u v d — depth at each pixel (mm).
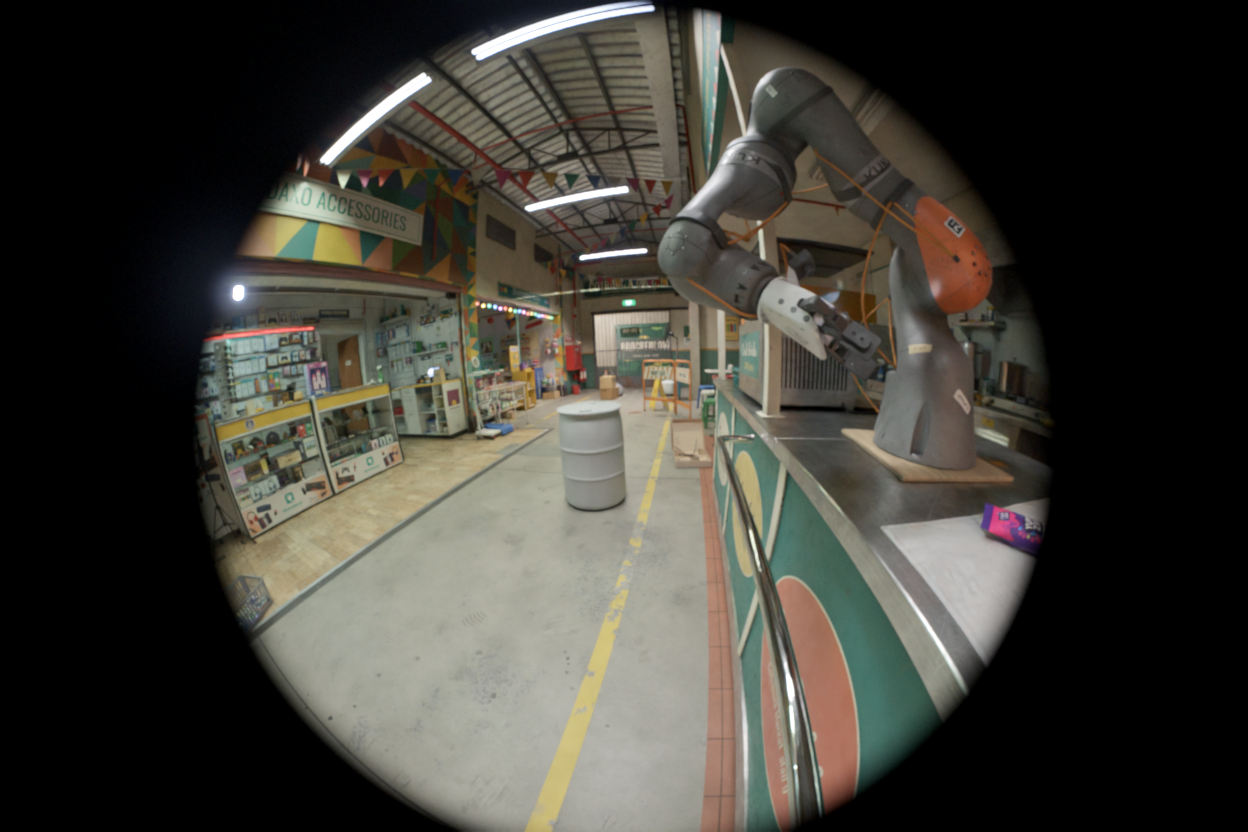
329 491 2139
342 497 2188
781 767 264
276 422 1552
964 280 237
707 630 1065
